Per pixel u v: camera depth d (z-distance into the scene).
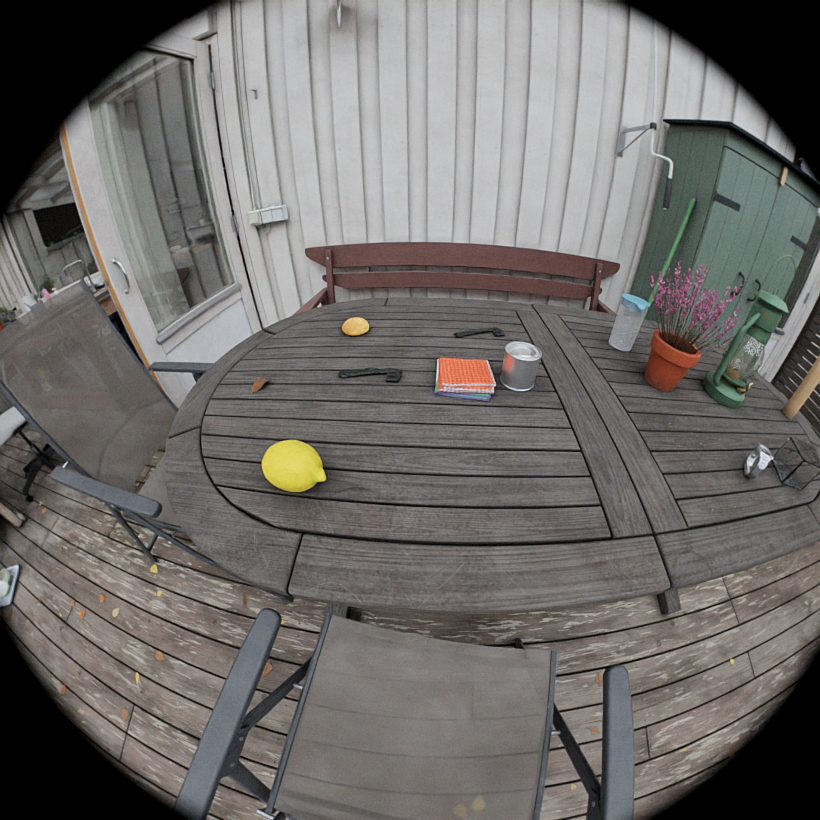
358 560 0.344
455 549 0.355
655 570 0.306
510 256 1.374
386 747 0.365
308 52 0.738
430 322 0.840
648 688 0.620
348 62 0.790
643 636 0.762
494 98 0.893
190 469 0.440
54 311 0.519
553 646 0.796
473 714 0.408
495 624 0.874
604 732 0.243
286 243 1.420
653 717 0.541
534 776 0.301
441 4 0.582
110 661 0.600
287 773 0.303
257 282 1.575
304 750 0.343
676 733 0.473
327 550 0.352
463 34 0.695
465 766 0.334
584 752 0.514
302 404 0.570
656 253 1.153
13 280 1.274
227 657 0.739
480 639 0.838
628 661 0.727
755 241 0.750
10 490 1.053
